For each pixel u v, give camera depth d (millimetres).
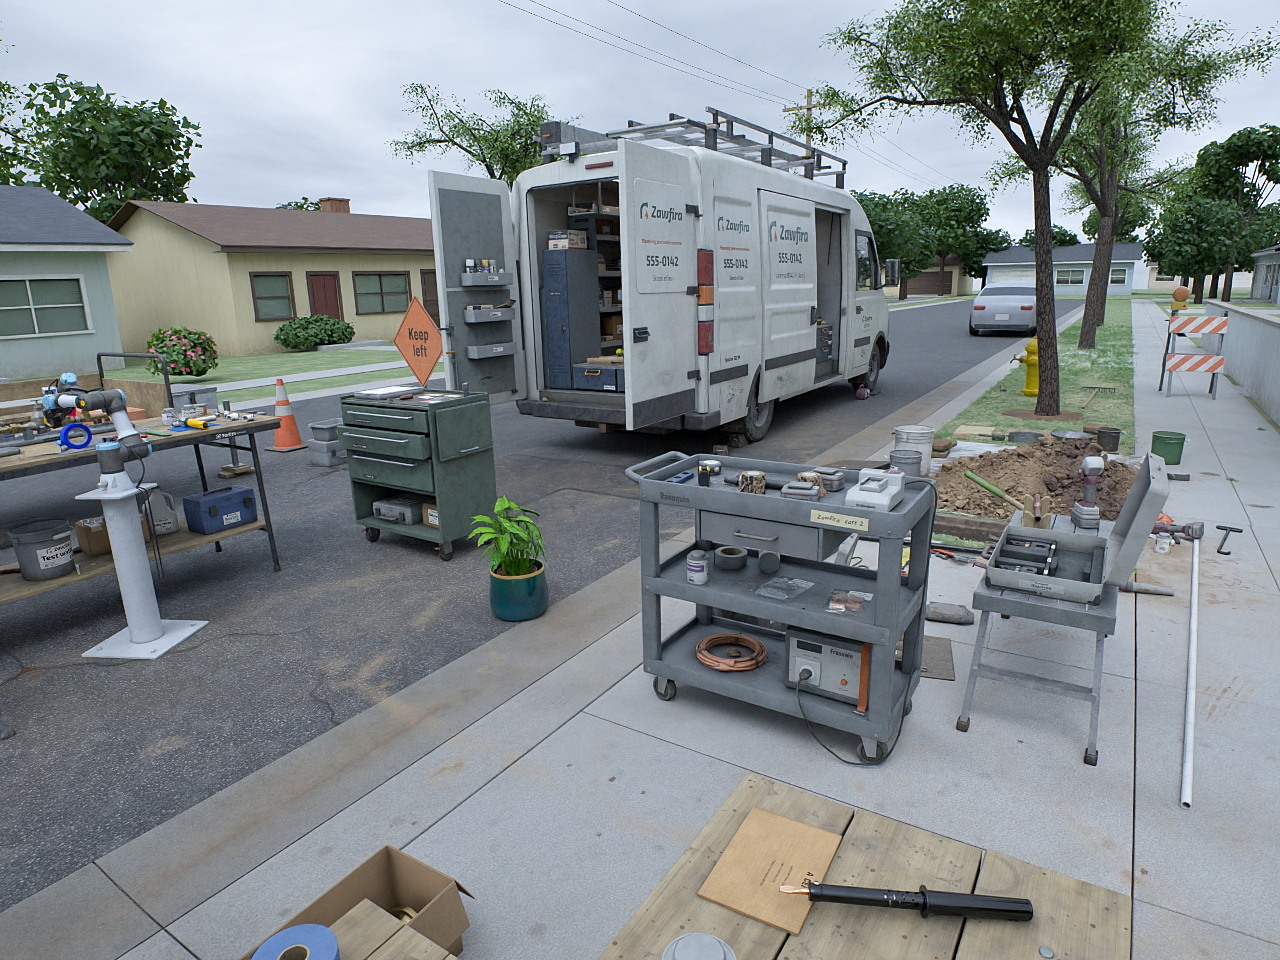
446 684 2913
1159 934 1658
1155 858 1885
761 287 6741
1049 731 2454
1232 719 2467
